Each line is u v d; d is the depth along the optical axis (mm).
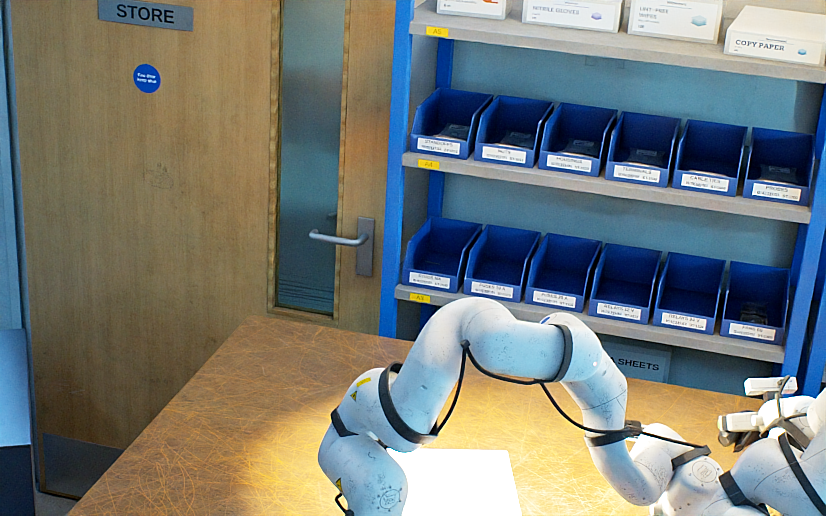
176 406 2801
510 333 1898
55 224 3593
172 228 3492
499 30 2929
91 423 3809
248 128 3321
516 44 2907
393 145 3074
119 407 3759
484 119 3101
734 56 2821
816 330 2953
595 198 3471
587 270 3137
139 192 3480
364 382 2042
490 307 1973
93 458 3853
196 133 3368
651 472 2024
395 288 3212
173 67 3319
